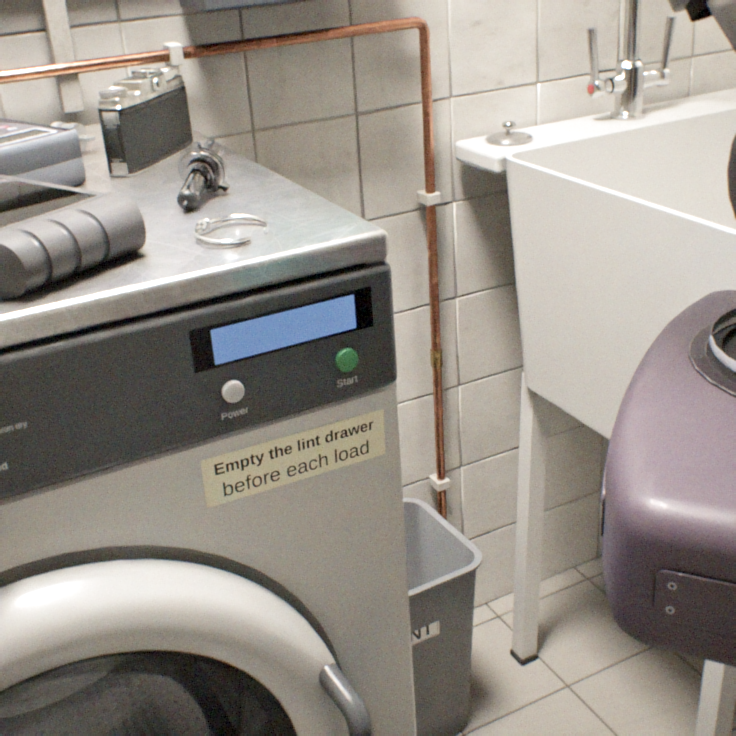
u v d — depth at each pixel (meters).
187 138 0.994
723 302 0.621
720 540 0.415
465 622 1.455
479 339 1.601
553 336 1.350
